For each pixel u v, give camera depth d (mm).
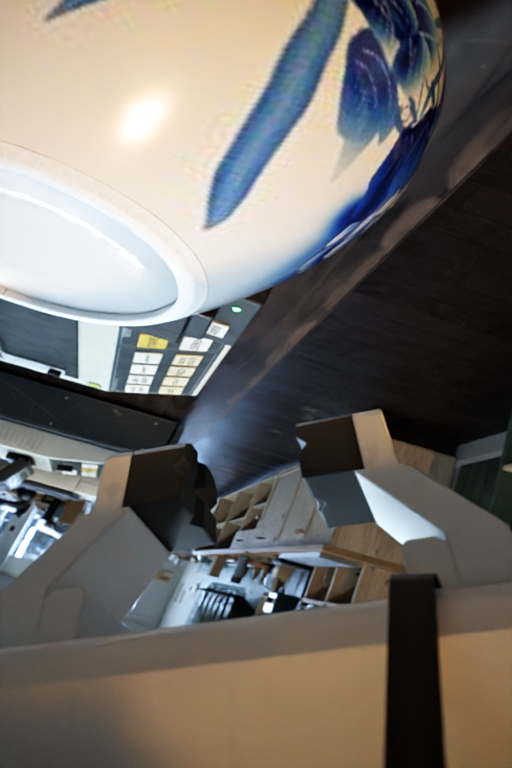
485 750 60
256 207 236
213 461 6042
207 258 245
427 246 1976
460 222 1827
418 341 2604
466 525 89
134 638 79
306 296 705
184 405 1257
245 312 543
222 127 212
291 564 4447
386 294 2313
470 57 375
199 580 9210
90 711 72
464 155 449
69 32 192
